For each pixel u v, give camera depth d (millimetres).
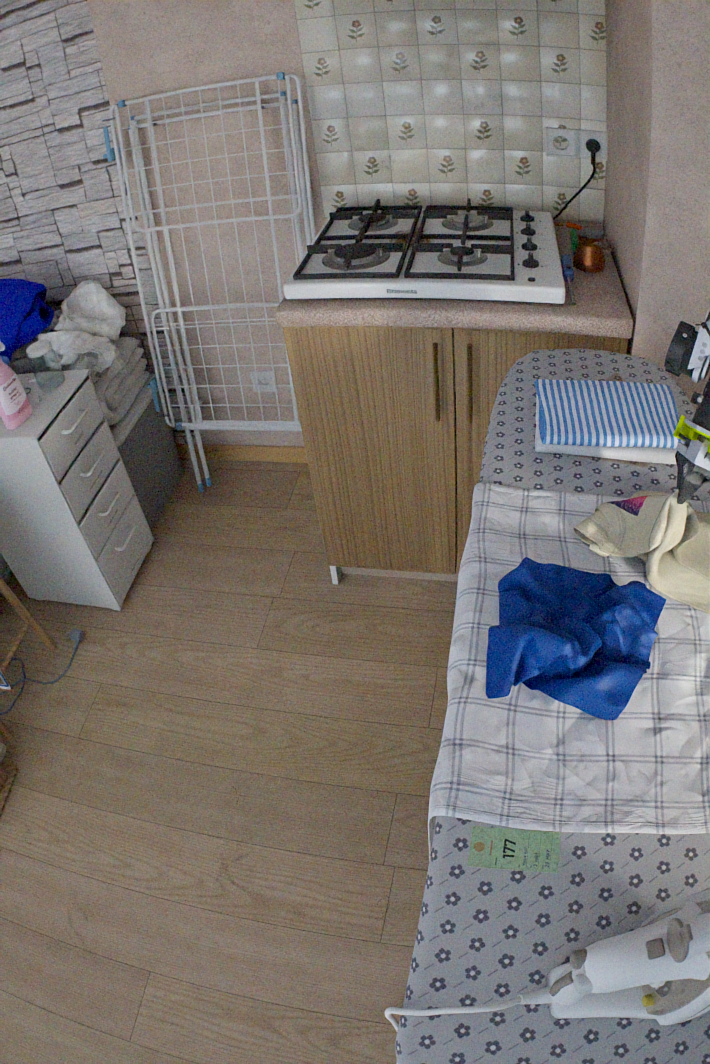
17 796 1665
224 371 2283
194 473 2538
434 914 598
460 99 1484
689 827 615
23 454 1650
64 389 1737
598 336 1319
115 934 1388
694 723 699
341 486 1769
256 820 1586
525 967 546
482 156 1591
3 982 1285
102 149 1732
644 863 599
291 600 2064
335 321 1401
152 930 1395
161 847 1549
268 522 2309
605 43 1278
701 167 1003
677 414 1010
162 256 1990
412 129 1572
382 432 1618
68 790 1674
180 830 1579
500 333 1367
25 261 2060
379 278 1371
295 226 1779
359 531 1875
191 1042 1195
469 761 704
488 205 1692
